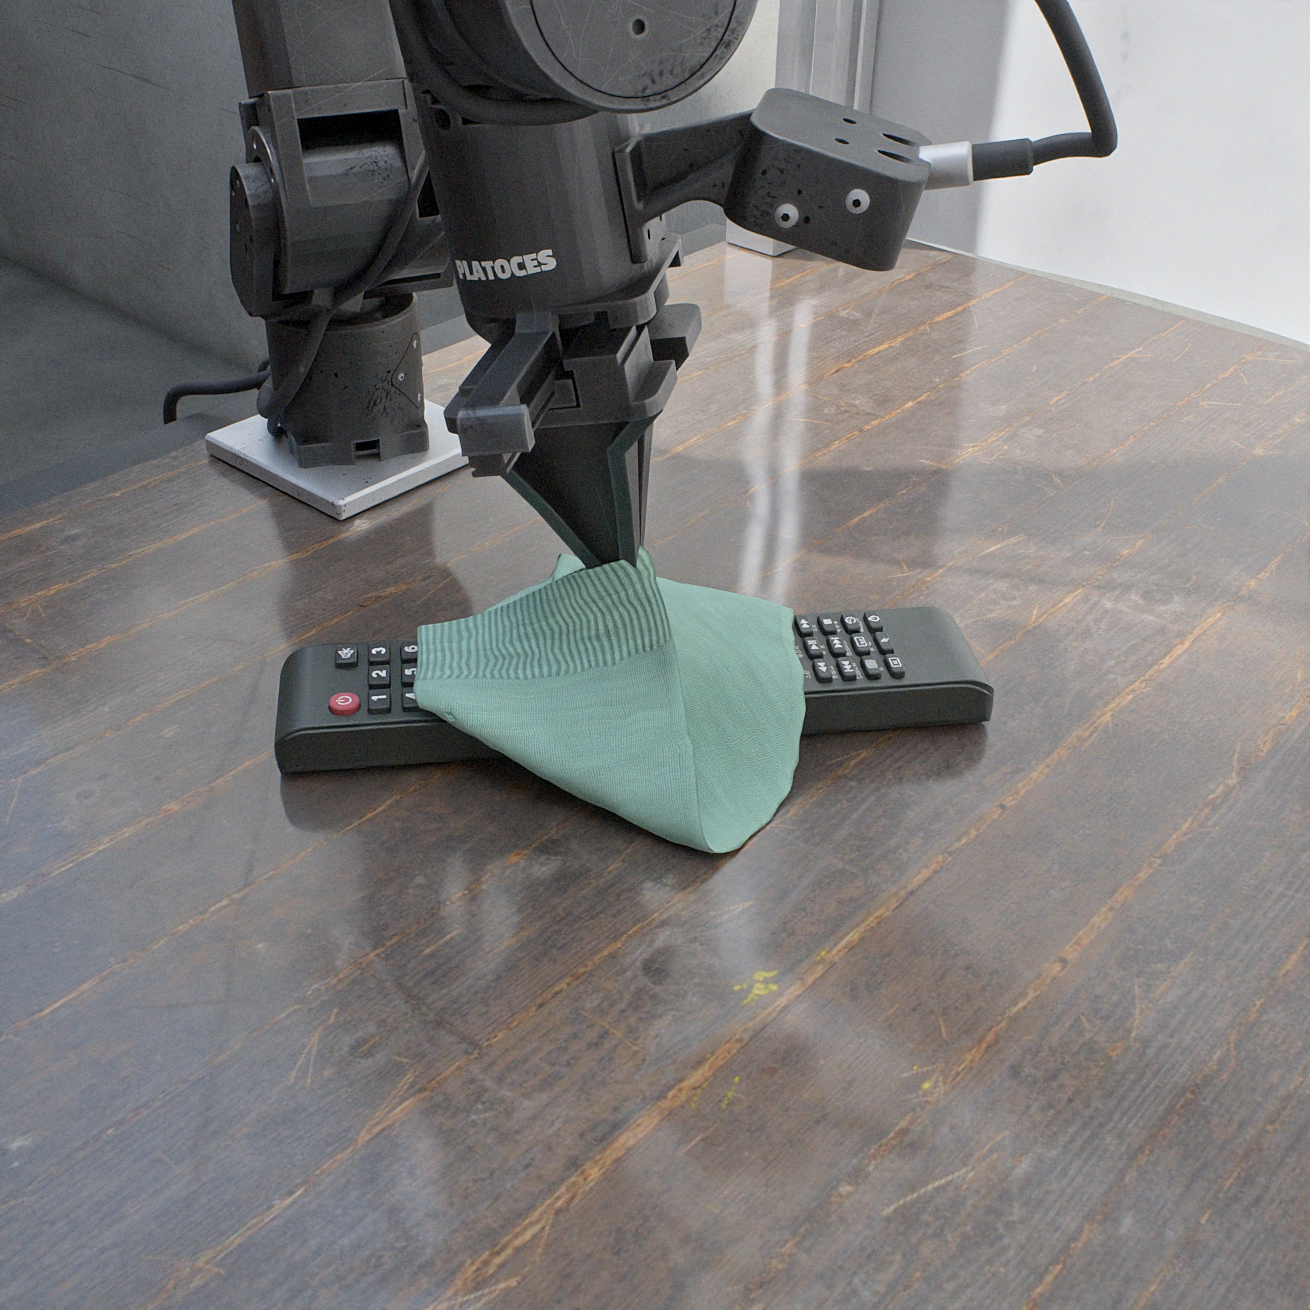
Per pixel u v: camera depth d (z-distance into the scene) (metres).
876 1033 0.402
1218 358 0.774
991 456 0.679
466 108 0.373
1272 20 0.744
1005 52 0.830
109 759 0.490
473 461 0.379
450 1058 0.393
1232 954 0.429
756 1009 0.408
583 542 0.475
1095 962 0.425
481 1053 0.394
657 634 0.482
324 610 0.565
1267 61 0.753
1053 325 0.805
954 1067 0.394
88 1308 0.333
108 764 0.488
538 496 0.460
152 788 0.479
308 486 0.624
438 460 0.646
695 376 0.743
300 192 0.556
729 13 0.340
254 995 0.409
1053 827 0.472
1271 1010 0.412
